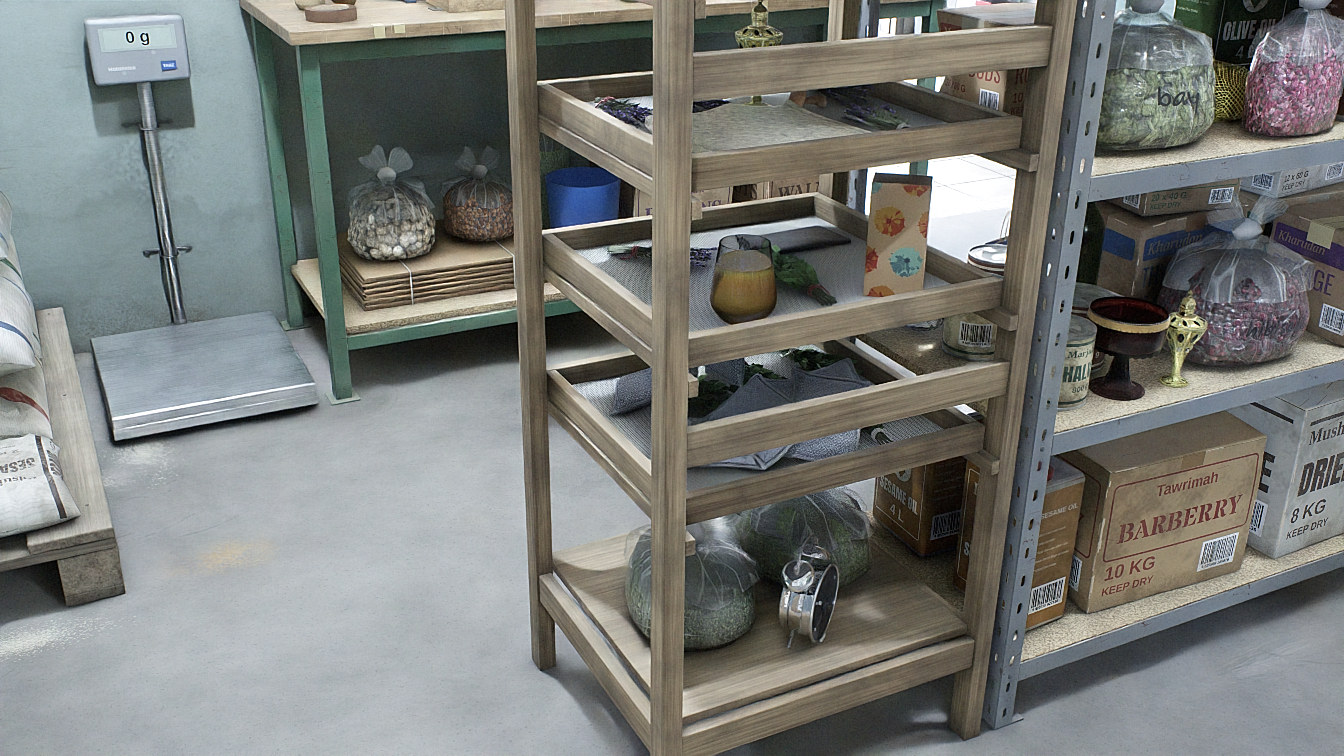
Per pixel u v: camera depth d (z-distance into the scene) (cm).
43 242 326.0
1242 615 237.4
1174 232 220.4
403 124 356.6
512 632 230.1
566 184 353.6
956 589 222.5
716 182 149.8
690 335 157.1
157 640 226.9
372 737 204.4
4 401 254.3
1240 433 217.9
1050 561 207.2
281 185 341.4
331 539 257.8
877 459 178.0
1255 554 233.8
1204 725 209.2
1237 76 199.9
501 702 212.6
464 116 363.7
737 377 196.6
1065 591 212.2
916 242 174.4
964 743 204.7
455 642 227.3
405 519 265.1
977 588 194.6
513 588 242.7
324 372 330.7
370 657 223.1
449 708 211.0
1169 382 203.4
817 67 146.8
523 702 212.6
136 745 202.1
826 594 192.4
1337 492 234.4
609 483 279.7
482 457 289.9
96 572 235.6
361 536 258.9
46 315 325.3
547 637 218.0
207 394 299.4
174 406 293.5
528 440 203.2
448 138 364.0
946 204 470.8
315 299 327.5
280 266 352.8
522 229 188.2
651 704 176.0
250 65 332.8
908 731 207.1
